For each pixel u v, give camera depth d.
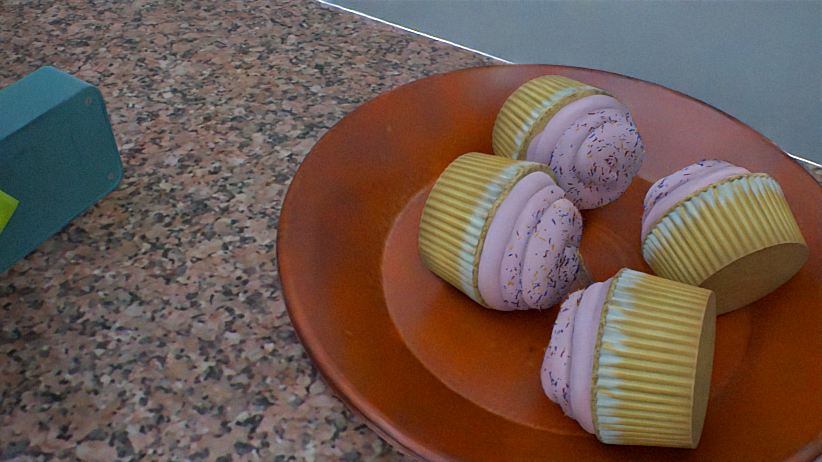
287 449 0.295
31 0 0.521
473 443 0.260
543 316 0.325
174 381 0.313
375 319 0.314
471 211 0.292
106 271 0.353
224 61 0.479
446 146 0.393
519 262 0.287
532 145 0.339
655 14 0.426
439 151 0.391
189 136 0.425
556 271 0.295
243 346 0.328
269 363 0.322
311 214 0.329
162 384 0.312
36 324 0.330
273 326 0.336
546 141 0.333
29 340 0.324
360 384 0.267
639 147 0.338
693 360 0.240
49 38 0.489
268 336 0.332
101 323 0.332
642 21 0.432
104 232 0.370
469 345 0.314
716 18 0.411
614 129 0.328
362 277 0.330
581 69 0.410
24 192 0.342
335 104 0.452
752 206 0.295
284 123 0.437
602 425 0.256
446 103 0.396
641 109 0.401
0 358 0.317
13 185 0.335
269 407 0.307
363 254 0.340
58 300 0.340
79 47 0.483
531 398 0.298
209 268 0.358
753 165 0.372
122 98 0.447
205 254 0.364
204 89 0.457
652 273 0.345
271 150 0.420
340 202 0.346
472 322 0.322
